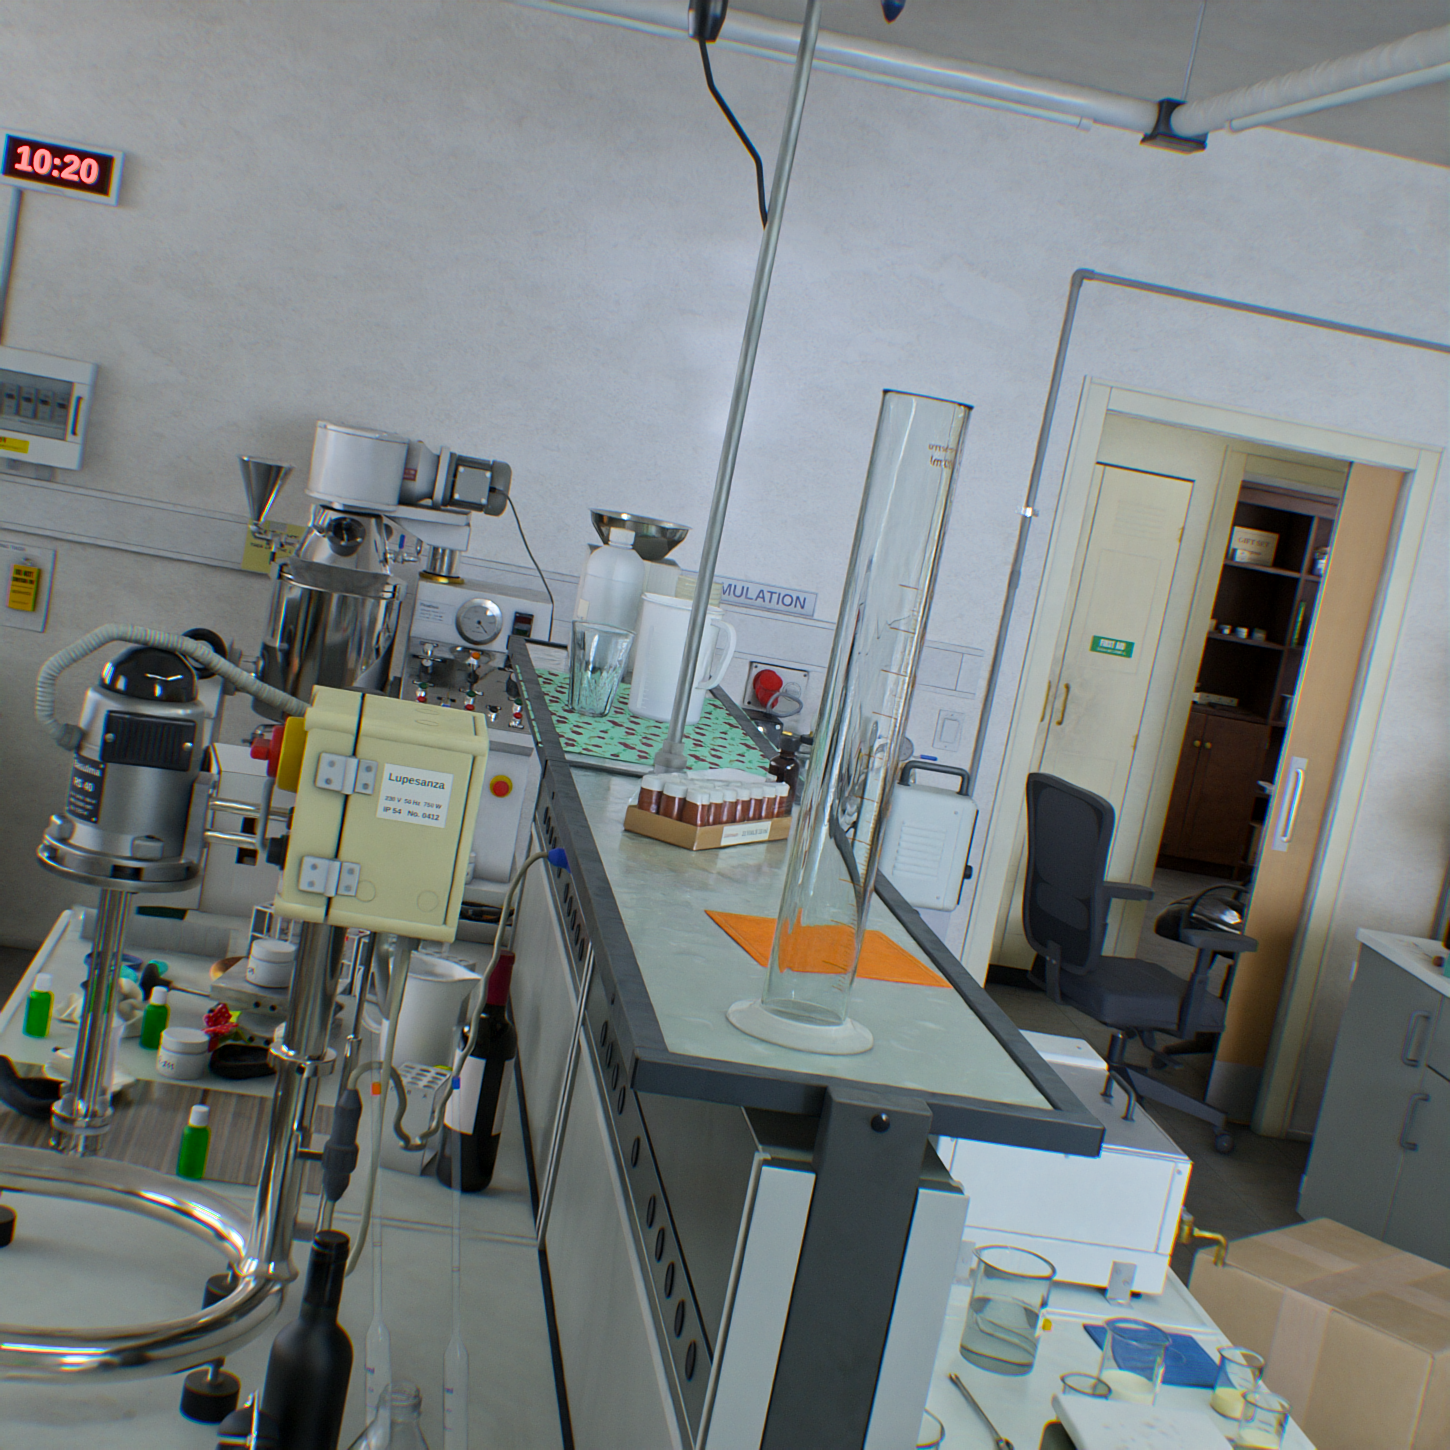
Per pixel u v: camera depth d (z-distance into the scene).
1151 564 8.457
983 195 6.738
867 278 6.738
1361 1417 4.251
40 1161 2.517
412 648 6.078
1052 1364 2.772
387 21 6.454
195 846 2.240
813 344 6.752
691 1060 1.616
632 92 6.568
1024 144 6.727
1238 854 12.041
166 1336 2.152
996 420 6.856
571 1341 2.435
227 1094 3.151
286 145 6.478
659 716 3.218
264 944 3.407
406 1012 3.321
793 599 6.868
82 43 6.367
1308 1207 6.191
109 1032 2.291
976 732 7.013
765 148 6.639
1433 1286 4.535
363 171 6.515
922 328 6.783
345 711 2.093
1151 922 10.521
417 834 2.089
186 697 2.217
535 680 3.385
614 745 2.944
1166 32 5.662
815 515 6.839
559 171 6.581
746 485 6.799
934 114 6.681
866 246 6.722
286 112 6.463
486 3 6.478
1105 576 8.443
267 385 6.584
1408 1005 5.823
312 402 6.607
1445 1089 5.565
